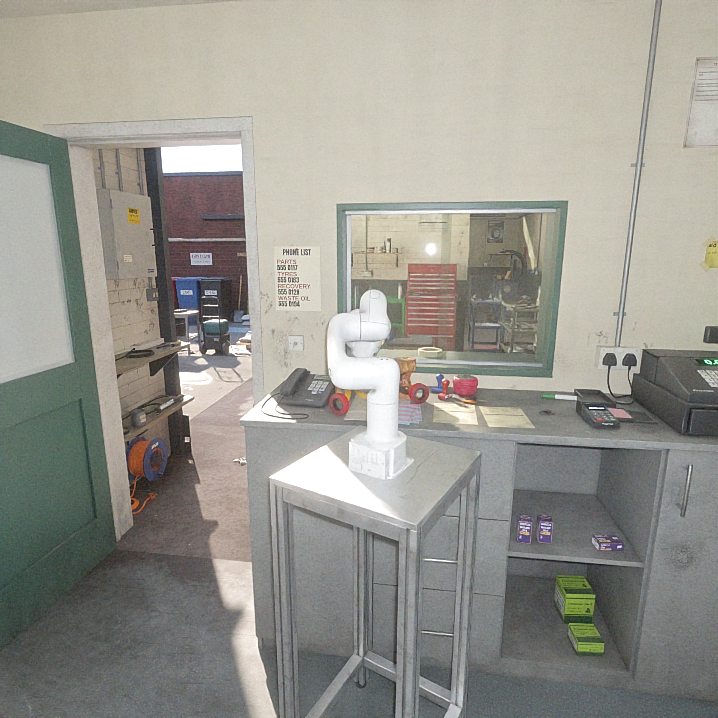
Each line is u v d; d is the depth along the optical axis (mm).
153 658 1806
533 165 1802
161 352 3018
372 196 1910
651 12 1647
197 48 1885
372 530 1028
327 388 1811
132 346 3049
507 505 1556
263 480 1666
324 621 1756
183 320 7177
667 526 1495
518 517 1678
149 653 1828
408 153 1856
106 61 1946
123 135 2013
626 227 1802
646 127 1706
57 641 1884
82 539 2230
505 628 1837
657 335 1868
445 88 1789
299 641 1791
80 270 2152
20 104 2036
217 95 1912
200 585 2202
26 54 1987
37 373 1950
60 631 1934
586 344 1914
